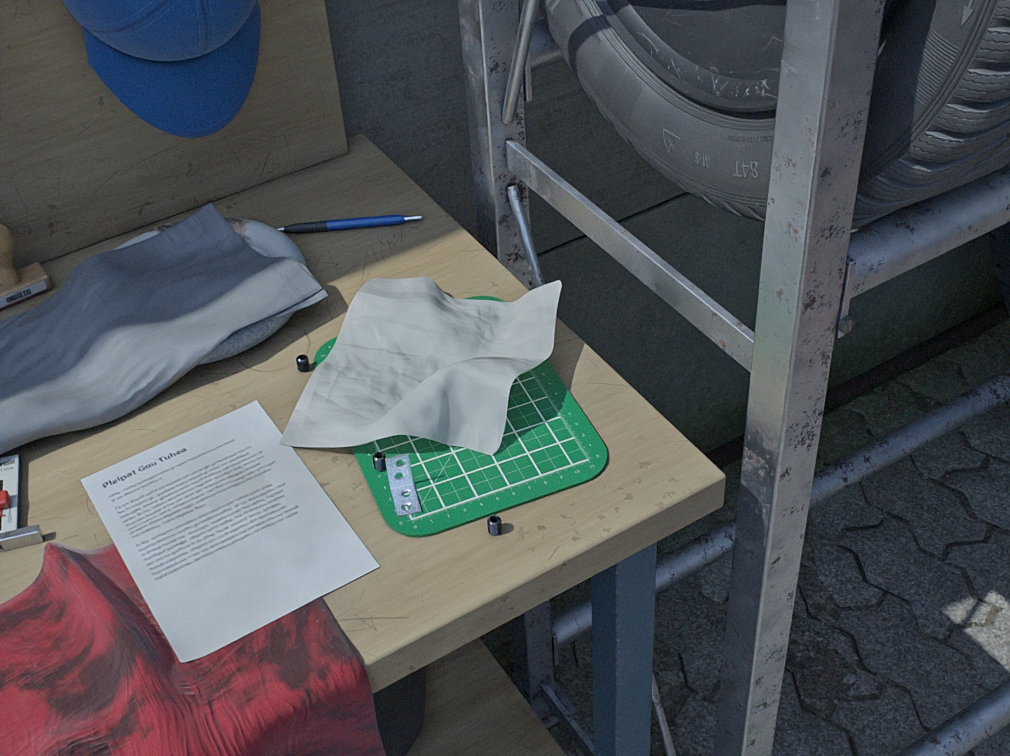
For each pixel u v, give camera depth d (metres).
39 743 0.780
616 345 1.822
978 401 1.939
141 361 1.017
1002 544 1.939
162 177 1.196
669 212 1.725
